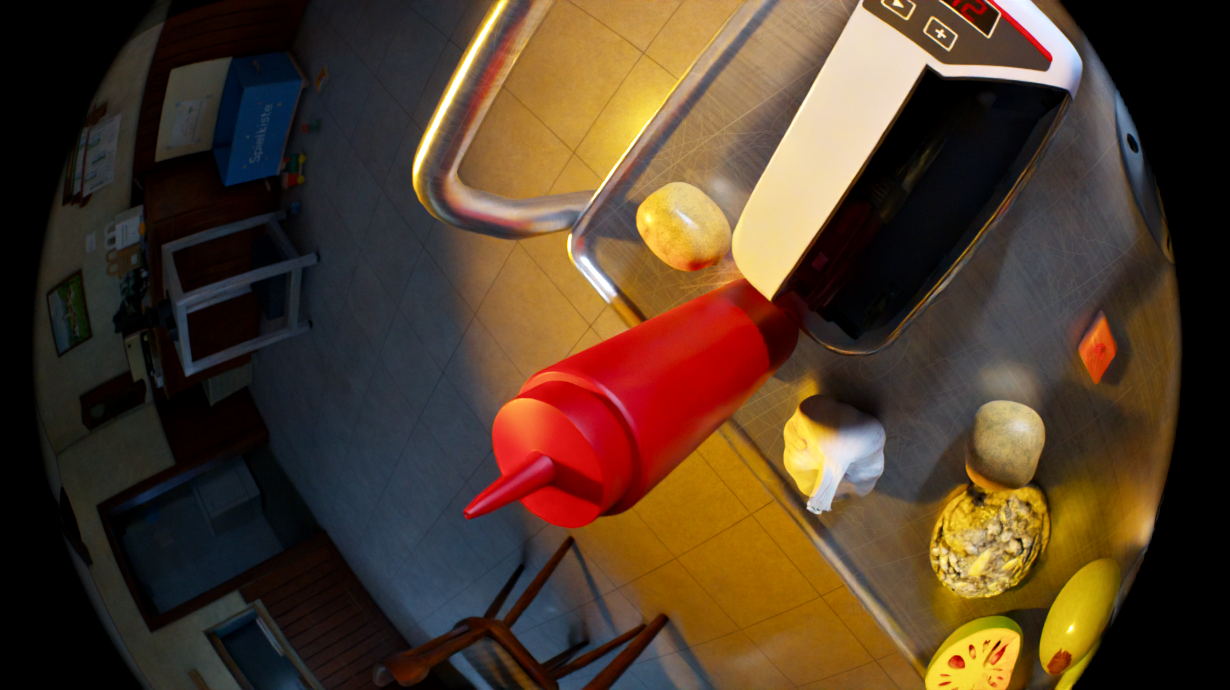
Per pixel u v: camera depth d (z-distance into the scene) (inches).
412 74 64.16
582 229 13.78
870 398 10.86
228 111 81.95
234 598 113.15
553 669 77.81
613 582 70.47
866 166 6.60
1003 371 8.79
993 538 9.08
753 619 58.26
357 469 110.08
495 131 58.72
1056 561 8.33
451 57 59.22
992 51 4.34
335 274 90.44
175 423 130.80
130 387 107.73
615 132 50.16
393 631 137.54
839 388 11.24
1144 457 6.05
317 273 95.23
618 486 6.49
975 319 8.96
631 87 47.54
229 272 101.70
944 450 10.04
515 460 7.00
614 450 6.38
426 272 73.41
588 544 70.78
